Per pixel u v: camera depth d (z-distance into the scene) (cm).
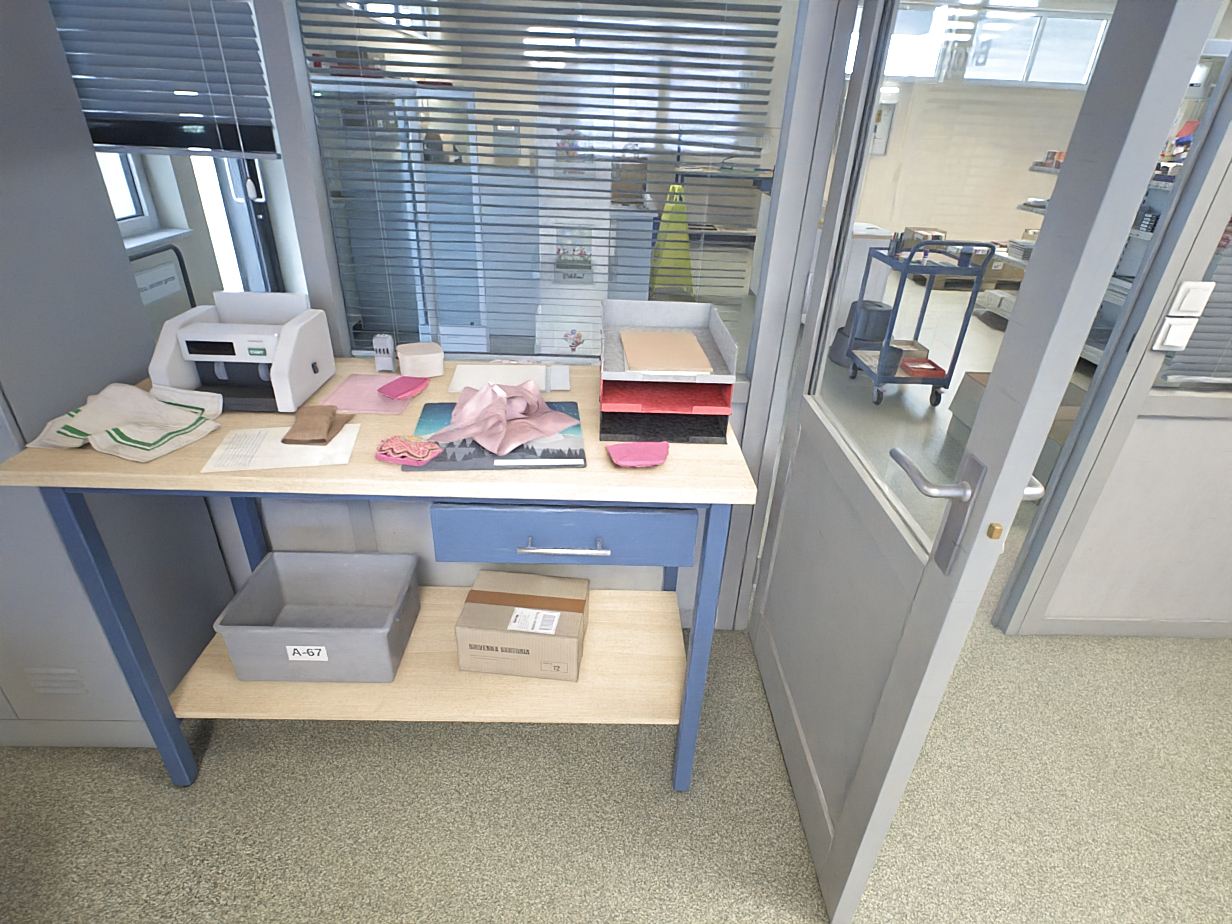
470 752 165.2
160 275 239.6
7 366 118.7
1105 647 208.4
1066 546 194.7
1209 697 191.5
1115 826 154.5
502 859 142.0
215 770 158.0
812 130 139.6
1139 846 150.4
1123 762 170.4
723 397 130.0
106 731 159.6
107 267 142.2
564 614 158.7
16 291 120.1
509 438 121.0
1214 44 589.6
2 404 118.1
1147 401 172.4
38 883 133.9
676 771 153.4
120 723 158.3
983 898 138.8
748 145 819.3
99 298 140.2
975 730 177.6
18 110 119.5
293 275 394.6
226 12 130.4
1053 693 190.4
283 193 372.3
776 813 154.0
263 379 134.9
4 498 126.9
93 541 121.1
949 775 164.9
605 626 176.6
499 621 155.5
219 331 128.5
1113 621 210.1
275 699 150.7
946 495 86.8
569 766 162.8
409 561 172.7
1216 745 176.4
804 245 151.1
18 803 148.7
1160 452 181.2
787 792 158.9
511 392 128.7
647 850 145.0
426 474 111.5
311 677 154.6
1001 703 186.3
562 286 189.5
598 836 147.3
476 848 143.9
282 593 176.3
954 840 149.9
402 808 151.3
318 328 139.4
